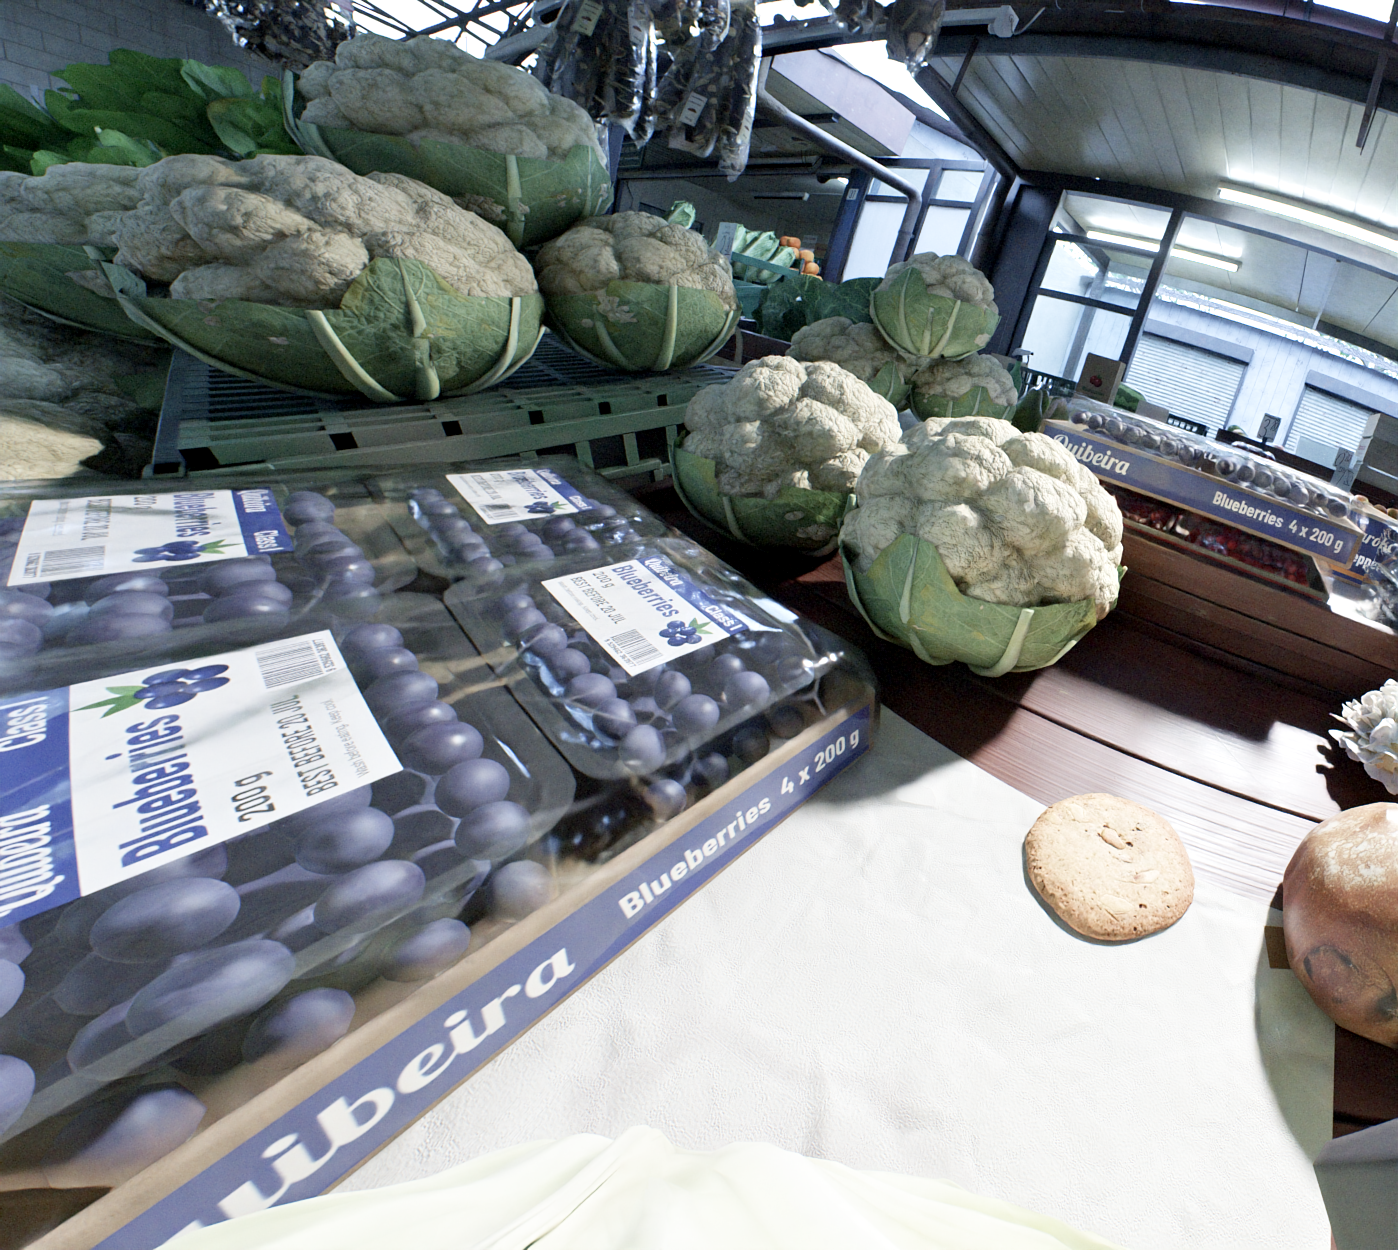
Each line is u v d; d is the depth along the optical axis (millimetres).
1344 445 6242
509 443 161
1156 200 2241
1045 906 138
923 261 467
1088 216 2916
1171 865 167
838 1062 71
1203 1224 61
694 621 121
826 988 85
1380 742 263
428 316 115
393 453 111
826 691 168
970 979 105
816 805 136
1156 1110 84
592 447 333
